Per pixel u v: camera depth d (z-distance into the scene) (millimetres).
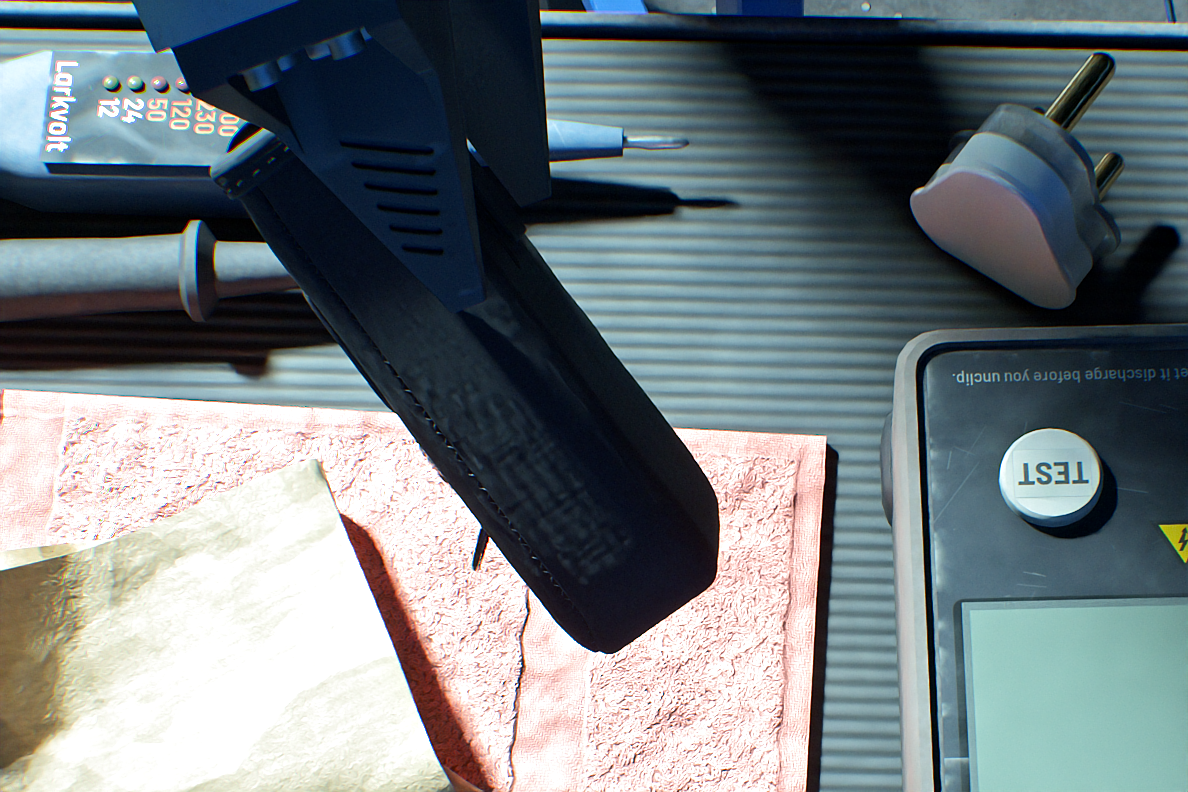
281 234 537
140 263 892
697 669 865
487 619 870
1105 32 935
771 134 928
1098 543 809
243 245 898
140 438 891
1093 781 785
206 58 488
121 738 841
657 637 868
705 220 918
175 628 853
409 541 879
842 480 888
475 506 546
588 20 938
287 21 485
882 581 877
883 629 872
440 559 877
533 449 542
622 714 860
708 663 865
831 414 896
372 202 521
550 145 907
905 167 923
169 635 853
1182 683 794
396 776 818
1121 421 821
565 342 554
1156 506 813
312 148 515
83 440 891
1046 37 936
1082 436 820
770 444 888
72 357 905
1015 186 858
